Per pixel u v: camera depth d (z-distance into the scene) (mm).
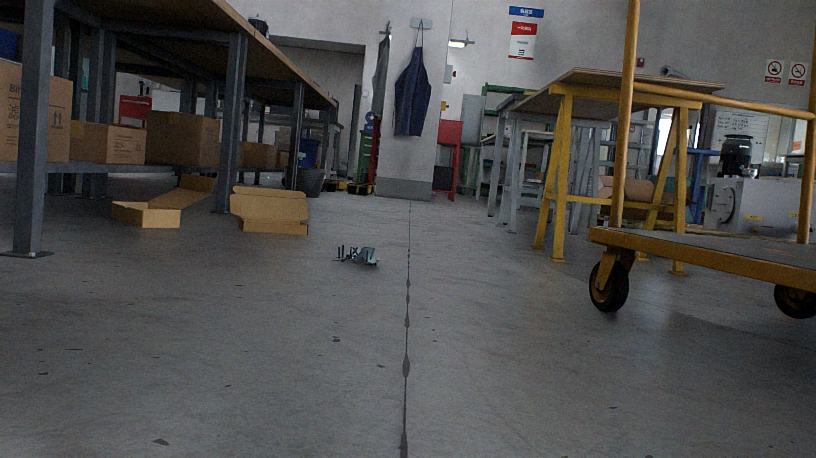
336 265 1673
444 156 10255
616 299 1374
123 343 839
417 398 753
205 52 3330
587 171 3629
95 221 2030
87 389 673
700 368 1029
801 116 1595
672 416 786
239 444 584
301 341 937
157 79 4980
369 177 6701
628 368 983
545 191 2580
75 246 1532
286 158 5281
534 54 10101
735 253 1039
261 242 1960
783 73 10122
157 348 833
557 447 655
